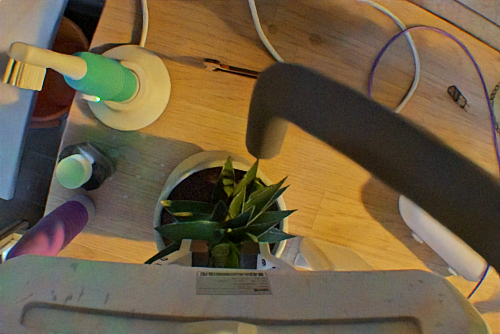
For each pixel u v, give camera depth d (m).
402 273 0.166
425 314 0.135
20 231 1.058
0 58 0.389
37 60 0.135
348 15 0.378
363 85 0.389
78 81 0.201
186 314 0.134
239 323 0.110
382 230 0.412
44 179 1.162
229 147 0.383
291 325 0.135
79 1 0.942
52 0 0.387
